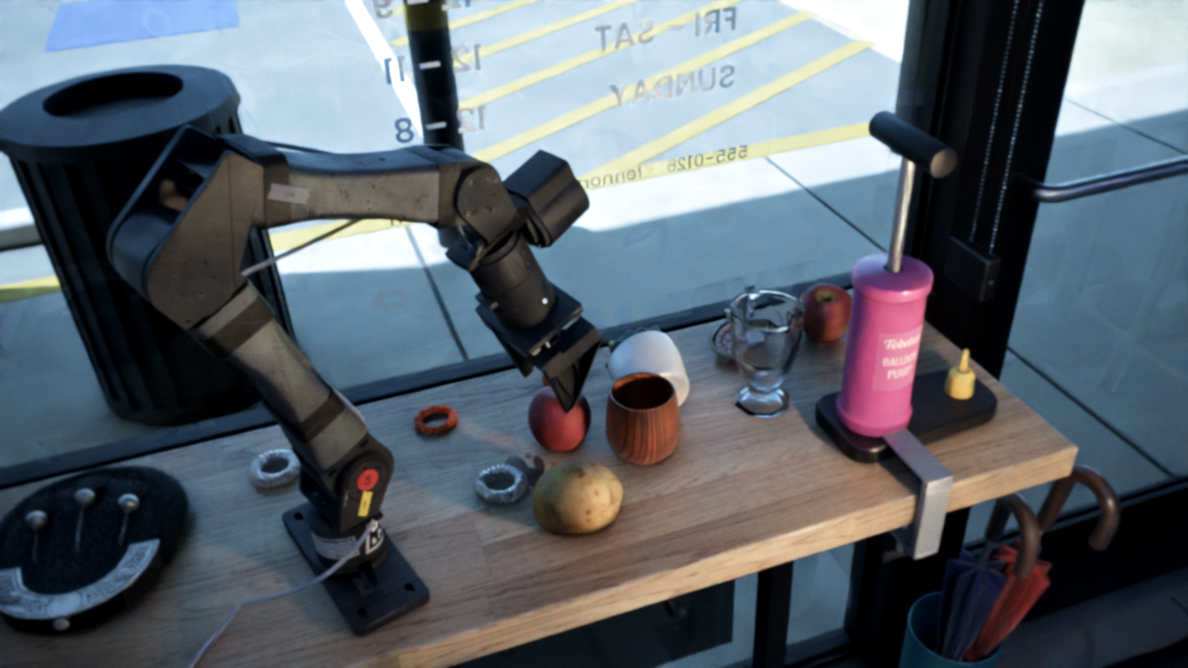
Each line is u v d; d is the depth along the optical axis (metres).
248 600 0.920
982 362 1.626
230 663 0.881
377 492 0.913
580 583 0.939
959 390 1.105
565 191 0.941
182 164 0.730
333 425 0.855
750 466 1.065
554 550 0.976
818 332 1.225
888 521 1.022
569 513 0.949
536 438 1.085
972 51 1.266
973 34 1.257
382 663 0.882
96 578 0.930
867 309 0.991
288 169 0.734
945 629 1.492
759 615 1.585
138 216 0.724
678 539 0.981
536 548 0.979
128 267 0.709
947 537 1.849
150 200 0.737
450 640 0.896
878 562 1.807
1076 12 1.323
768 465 1.065
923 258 1.463
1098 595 2.151
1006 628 1.480
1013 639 2.080
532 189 0.919
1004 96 1.300
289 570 0.970
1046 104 1.388
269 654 0.887
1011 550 1.408
